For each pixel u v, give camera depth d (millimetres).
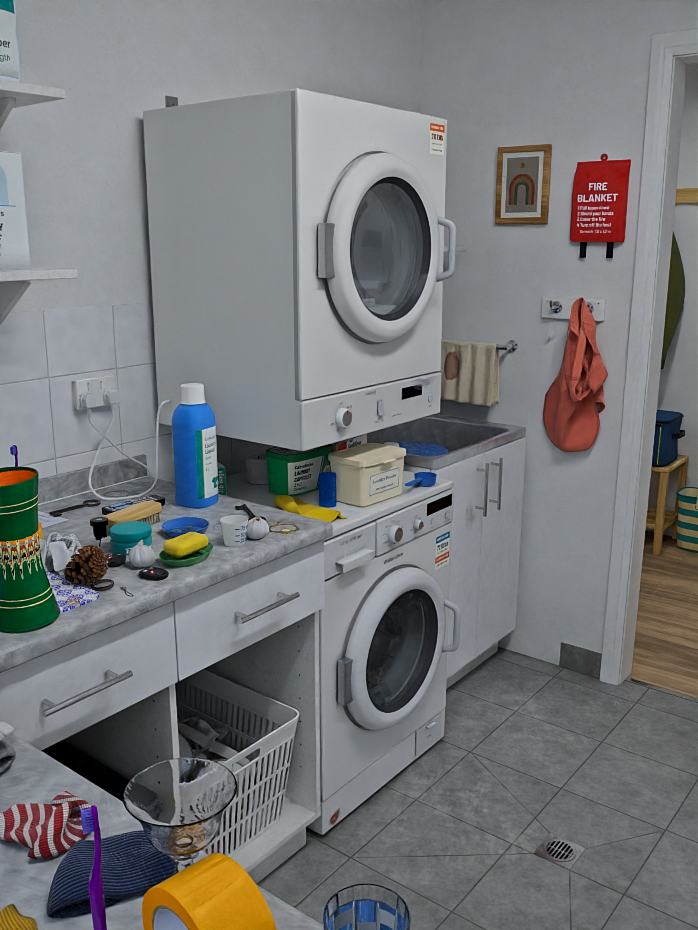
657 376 2816
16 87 1604
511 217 2912
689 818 2315
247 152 1921
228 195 1983
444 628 2471
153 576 1604
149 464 2338
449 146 3020
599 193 2691
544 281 2903
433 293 2334
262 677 2173
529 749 2641
